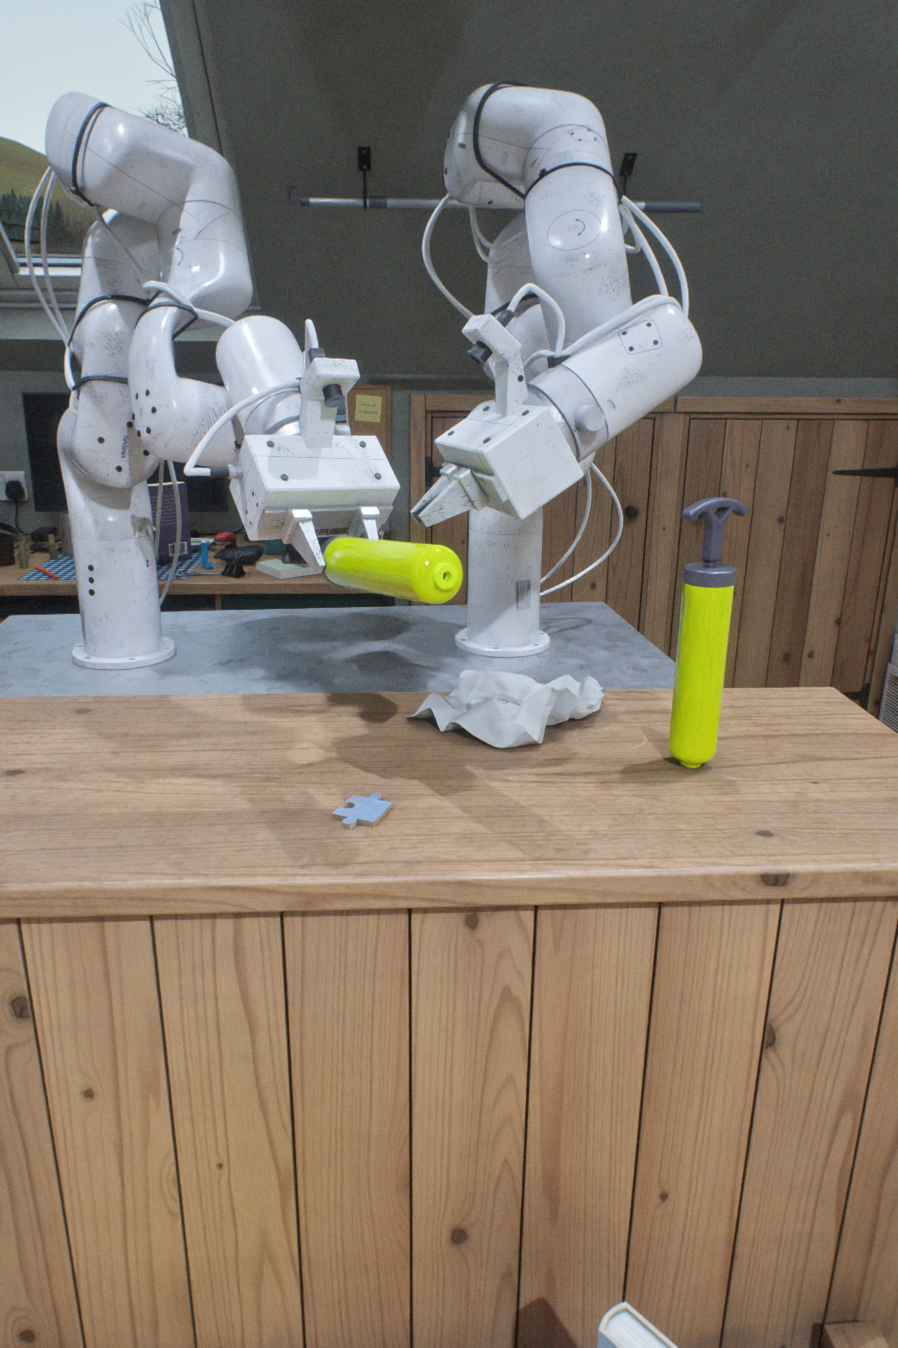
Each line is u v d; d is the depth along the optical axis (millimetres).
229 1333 777
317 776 783
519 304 1094
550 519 2952
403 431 2843
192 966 663
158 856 655
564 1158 739
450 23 1844
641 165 2155
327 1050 693
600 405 726
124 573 1122
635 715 924
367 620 1364
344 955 668
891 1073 731
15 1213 723
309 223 2275
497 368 739
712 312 2596
